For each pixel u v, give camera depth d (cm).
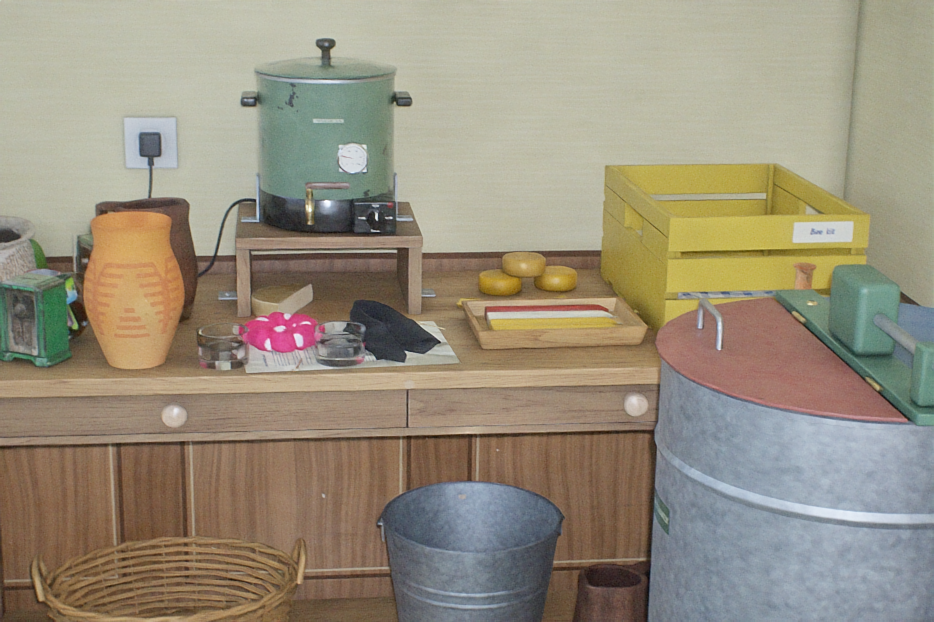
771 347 174.1
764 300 192.4
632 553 294.8
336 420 226.8
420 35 264.2
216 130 264.6
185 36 259.8
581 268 278.6
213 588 267.3
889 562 157.8
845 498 156.7
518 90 268.7
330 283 265.3
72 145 262.5
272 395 224.7
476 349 231.7
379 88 241.3
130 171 264.8
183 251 238.9
